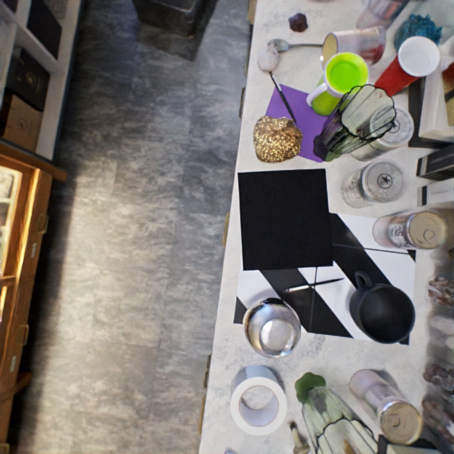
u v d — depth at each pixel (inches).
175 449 53.96
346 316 21.40
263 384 19.21
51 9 56.44
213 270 56.76
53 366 55.25
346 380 21.04
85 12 61.34
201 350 55.48
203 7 59.82
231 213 22.10
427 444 19.86
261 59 21.74
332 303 21.48
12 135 47.88
